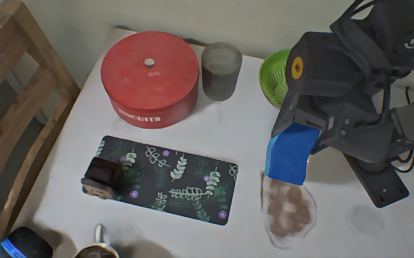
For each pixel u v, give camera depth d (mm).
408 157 700
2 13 598
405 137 572
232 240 652
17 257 554
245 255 641
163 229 657
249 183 705
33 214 660
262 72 766
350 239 662
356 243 659
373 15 385
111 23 894
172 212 668
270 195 695
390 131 399
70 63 1102
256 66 842
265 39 816
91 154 721
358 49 382
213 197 685
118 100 681
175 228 659
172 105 687
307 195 698
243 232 660
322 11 712
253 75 829
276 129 577
